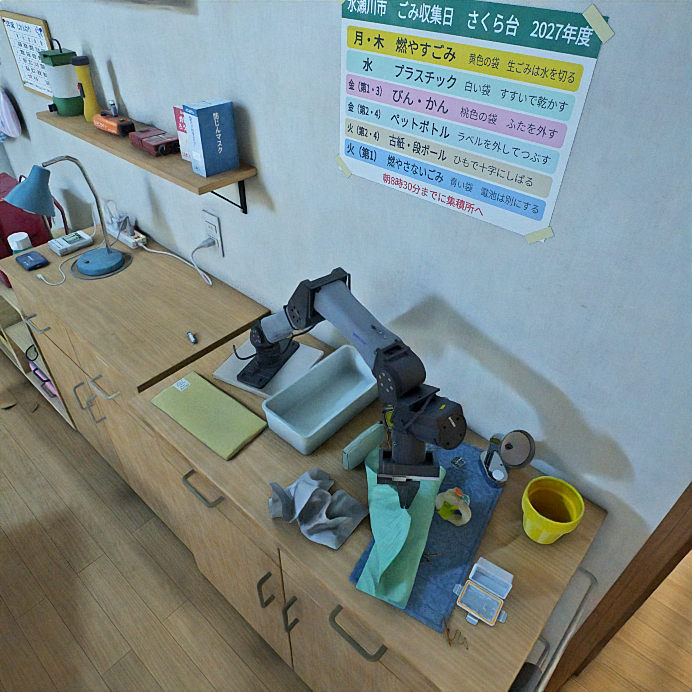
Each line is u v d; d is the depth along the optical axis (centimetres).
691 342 75.7
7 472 212.5
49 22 158.8
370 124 95.9
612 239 76.4
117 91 150.8
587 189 75.5
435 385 118.2
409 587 86.6
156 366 130.6
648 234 72.7
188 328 142.8
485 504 101.2
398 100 89.5
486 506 100.9
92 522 196.1
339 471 107.1
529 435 97.1
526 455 98.2
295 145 111.9
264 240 136.4
